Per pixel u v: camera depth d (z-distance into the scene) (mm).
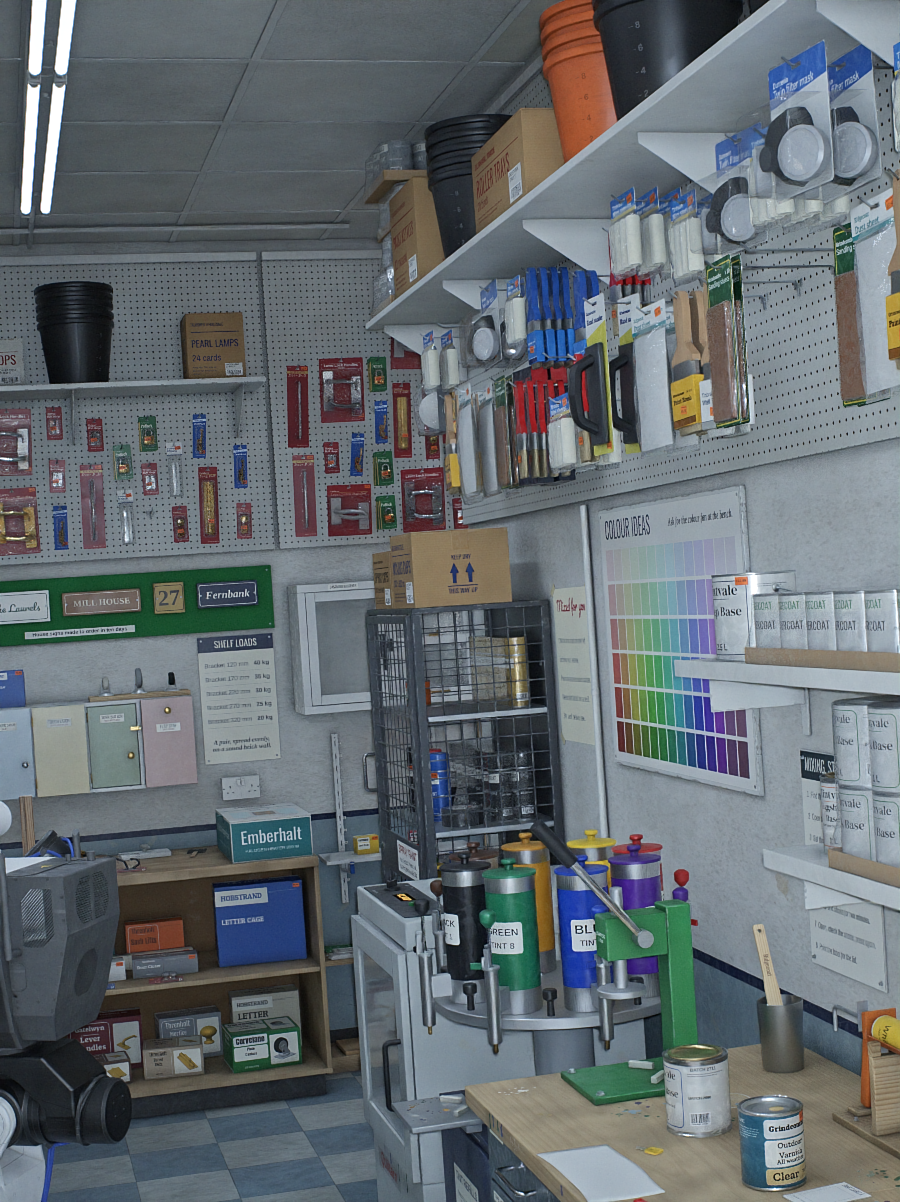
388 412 7059
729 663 3110
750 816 3662
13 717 6467
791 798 3462
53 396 6644
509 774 4949
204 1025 6701
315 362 6986
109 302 6570
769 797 3563
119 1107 3010
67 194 5957
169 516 6835
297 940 6593
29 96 4470
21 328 6697
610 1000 3480
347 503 6897
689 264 3376
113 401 6784
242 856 6370
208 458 6875
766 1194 2620
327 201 6340
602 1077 3260
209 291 6881
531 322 4226
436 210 4675
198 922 6862
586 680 4637
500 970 3564
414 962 4114
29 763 6480
